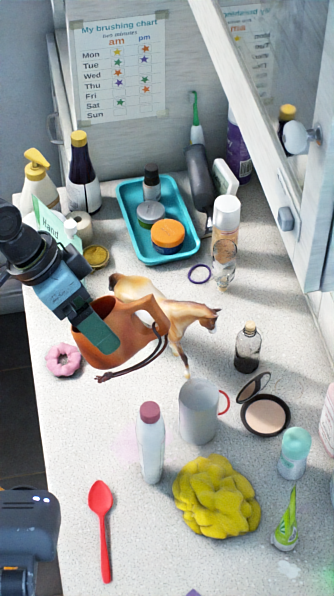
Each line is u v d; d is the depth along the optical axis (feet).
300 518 4.095
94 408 4.488
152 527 4.071
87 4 4.613
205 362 4.668
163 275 5.052
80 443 4.358
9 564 2.344
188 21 4.813
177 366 4.652
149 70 5.007
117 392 4.549
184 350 4.718
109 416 4.457
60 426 4.420
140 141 5.389
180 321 4.350
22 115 6.870
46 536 2.358
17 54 6.447
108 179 5.567
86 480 4.227
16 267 3.622
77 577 3.913
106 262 5.070
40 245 3.577
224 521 3.988
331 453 4.258
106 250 5.115
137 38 4.831
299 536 4.036
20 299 8.370
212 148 5.541
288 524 3.812
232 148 5.306
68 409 4.484
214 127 5.417
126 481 4.224
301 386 4.568
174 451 4.329
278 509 4.126
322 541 4.019
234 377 4.606
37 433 7.640
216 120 5.379
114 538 4.035
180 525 4.077
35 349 4.723
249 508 4.038
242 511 4.030
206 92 5.205
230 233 4.912
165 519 4.097
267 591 3.867
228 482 4.102
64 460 4.297
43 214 4.538
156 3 4.689
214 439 4.371
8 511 2.432
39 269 3.545
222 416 4.456
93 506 4.122
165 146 5.456
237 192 5.483
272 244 5.203
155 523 4.084
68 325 4.826
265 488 4.197
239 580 3.902
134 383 4.584
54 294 3.579
